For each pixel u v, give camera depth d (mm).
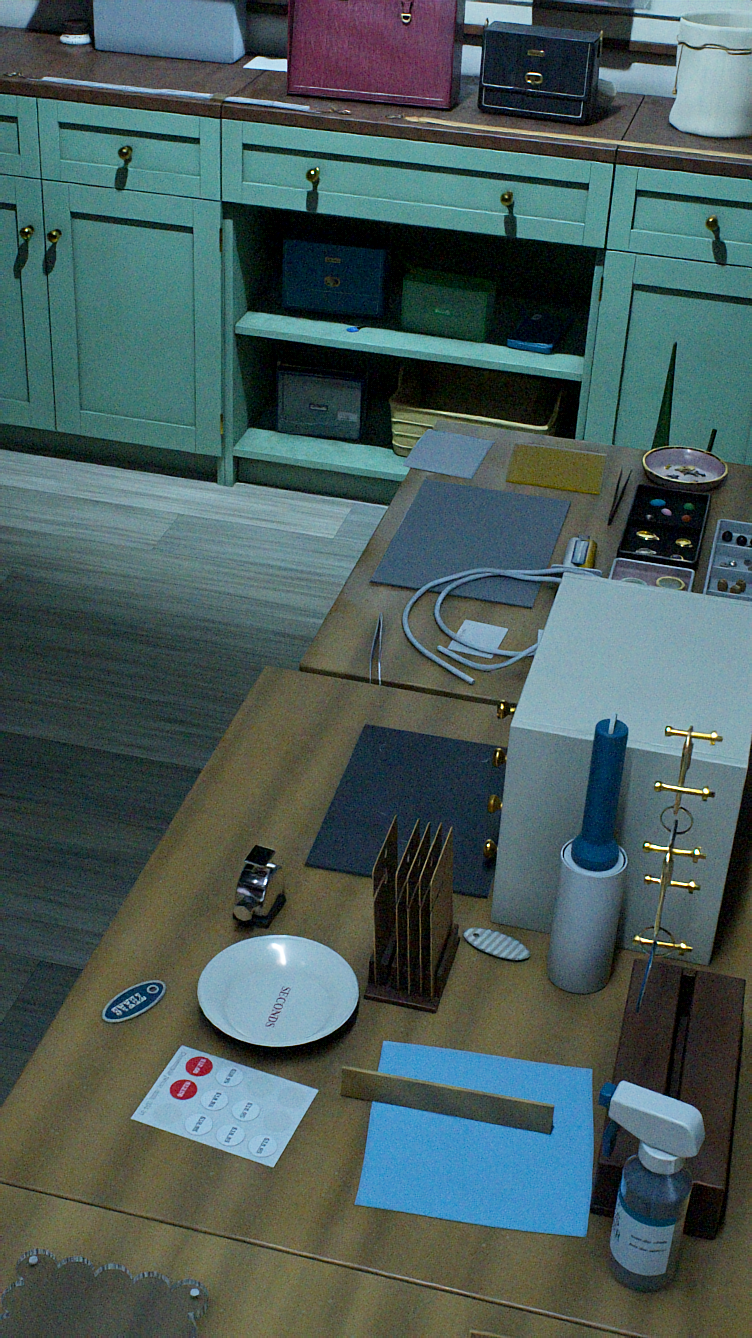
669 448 2075
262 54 3873
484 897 1383
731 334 3491
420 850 1253
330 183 3542
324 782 1506
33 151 3662
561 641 1361
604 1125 1123
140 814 2936
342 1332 1039
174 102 3529
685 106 3450
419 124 3442
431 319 3767
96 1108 1180
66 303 3826
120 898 2751
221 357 3802
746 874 1424
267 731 1568
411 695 1628
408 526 1908
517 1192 1134
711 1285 1079
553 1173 1148
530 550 1873
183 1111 1181
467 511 1944
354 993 1254
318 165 3529
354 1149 1159
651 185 3372
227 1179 1133
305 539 3785
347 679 1661
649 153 3342
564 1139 1173
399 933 1257
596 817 1223
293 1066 1221
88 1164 1139
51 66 3705
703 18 3483
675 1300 1068
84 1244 1085
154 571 3638
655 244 3429
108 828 2900
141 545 3731
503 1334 1043
